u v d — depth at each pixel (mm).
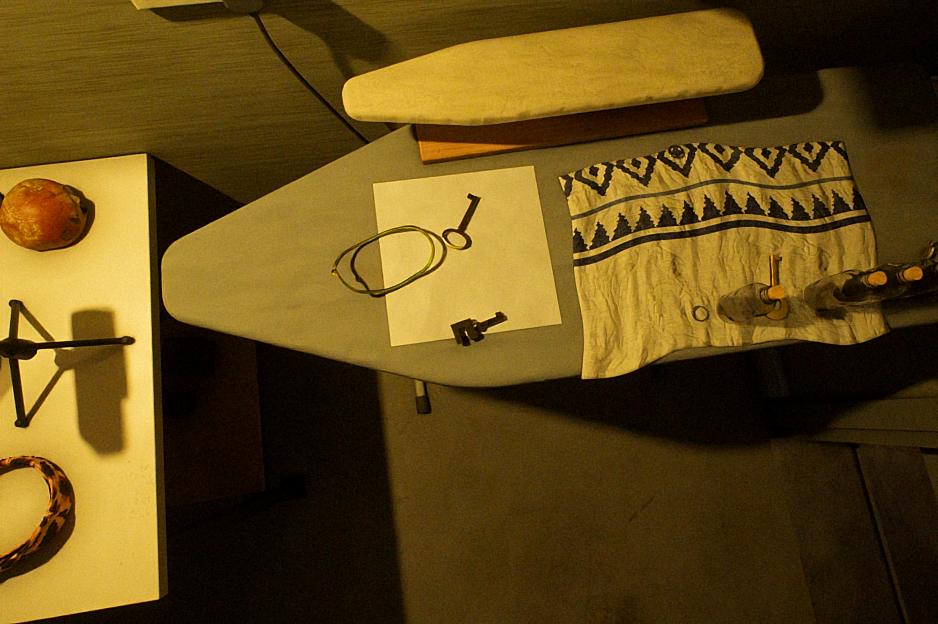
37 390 724
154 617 1367
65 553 684
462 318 664
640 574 1431
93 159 797
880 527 1457
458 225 689
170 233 1109
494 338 661
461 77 614
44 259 762
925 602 1344
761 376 1533
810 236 705
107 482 703
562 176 707
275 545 1413
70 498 697
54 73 619
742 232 702
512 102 610
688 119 719
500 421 1502
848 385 1231
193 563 1397
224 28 590
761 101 745
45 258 763
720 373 1553
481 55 621
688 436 1512
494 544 1433
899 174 729
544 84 616
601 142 723
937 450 1255
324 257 675
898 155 735
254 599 1384
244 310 657
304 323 656
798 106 746
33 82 628
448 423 1495
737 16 646
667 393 1535
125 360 737
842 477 1499
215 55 628
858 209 715
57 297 752
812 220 710
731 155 725
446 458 1475
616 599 1416
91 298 753
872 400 1145
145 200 786
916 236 711
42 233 726
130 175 793
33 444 710
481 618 1394
